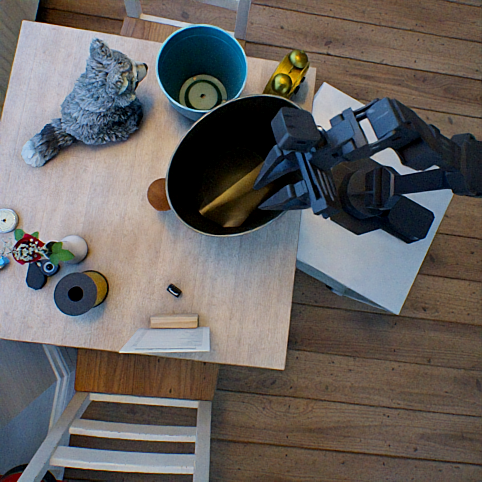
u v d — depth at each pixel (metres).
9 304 0.899
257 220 0.830
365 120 1.199
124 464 0.912
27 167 0.941
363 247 1.148
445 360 1.719
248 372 1.643
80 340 0.903
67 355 1.493
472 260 1.786
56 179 0.943
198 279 0.942
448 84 1.886
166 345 0.742
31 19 1.571
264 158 0.907
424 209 1.122
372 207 1.042
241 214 0.862
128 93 0.834
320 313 1.699
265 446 1.613
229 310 0.939
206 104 0.984
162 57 0.852
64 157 0.951
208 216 0.866
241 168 0.890
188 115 0.876
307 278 1.712
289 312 0.950
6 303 0.899
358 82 1.848
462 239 1.796
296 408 1.641
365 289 1.133
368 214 1.078
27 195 0.933
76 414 1.064
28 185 0.936
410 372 1.699
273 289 0.954
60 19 1.766
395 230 1.152
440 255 1.776
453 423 1.687
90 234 0.934
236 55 0.884
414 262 1.156
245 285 0.949
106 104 0.842
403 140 0.545
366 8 1.900
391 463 1.646
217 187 0.878
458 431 1.685
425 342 1.721
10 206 0.927
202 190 0.867
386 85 1.858
